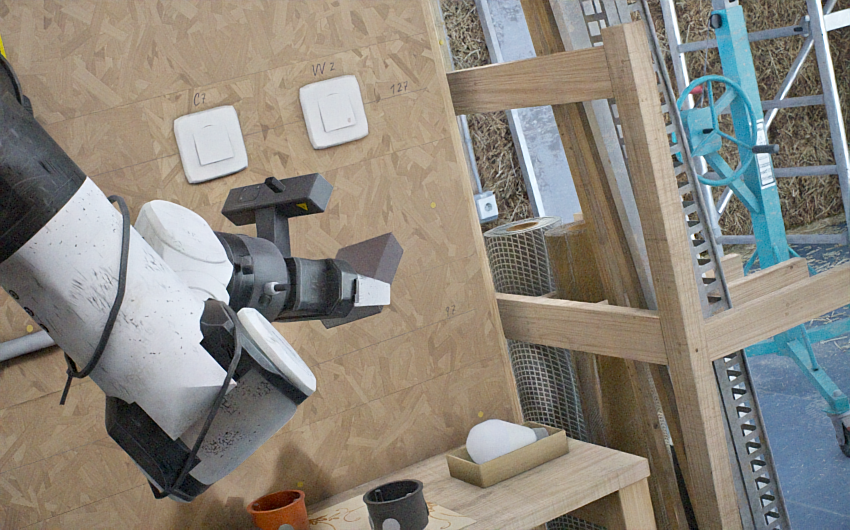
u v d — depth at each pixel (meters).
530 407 1.989
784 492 3.453
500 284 1.964
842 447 3.598
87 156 1.564
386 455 1.764
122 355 0.859
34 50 1.529
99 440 1.583
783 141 6.455
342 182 1.719
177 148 1.615
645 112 1.501
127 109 1.584
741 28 3.913
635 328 1.626
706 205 5.334
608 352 1.692
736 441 1.650
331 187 1.277
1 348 1.507
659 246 1.539
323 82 1.692
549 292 1.937
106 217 0.859
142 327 0.858
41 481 1.552
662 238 1.530
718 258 1.638
